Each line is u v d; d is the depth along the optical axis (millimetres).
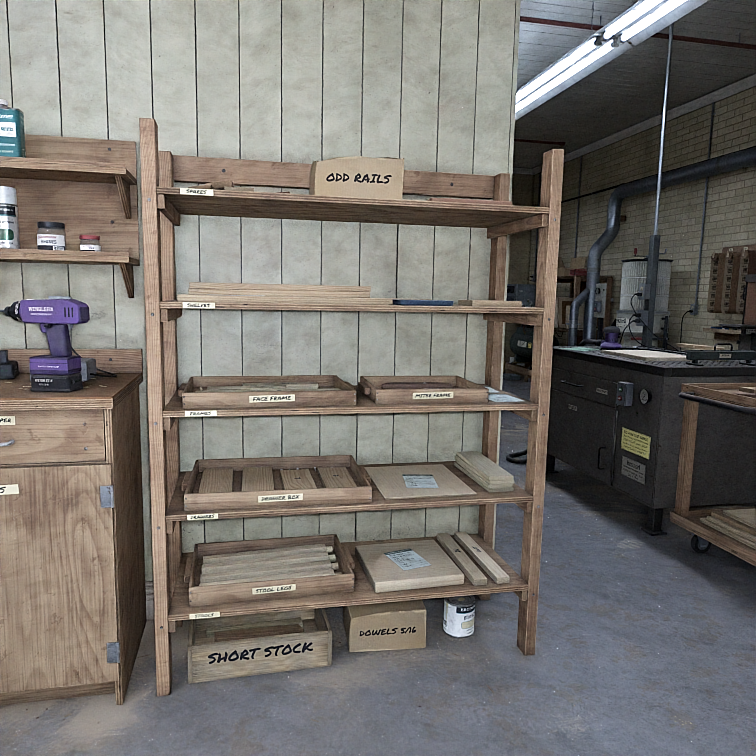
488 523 2405
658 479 3091
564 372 3920
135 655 2005
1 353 1933
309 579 1924
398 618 2074
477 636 2185
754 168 5635
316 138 2167
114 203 2048
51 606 1689
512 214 1915
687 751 1647
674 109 6577
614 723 1750
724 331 5797
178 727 1699
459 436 2432
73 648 1717
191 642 1898
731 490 3192
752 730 1733
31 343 2065
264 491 1837
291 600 1903
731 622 2316
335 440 2330
